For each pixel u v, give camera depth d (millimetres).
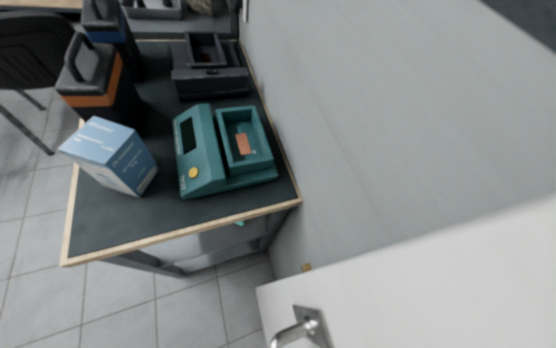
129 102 520
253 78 758
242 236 830
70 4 1800
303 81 429
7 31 780
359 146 306
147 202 473
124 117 485
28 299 976
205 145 489
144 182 472
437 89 192
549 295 63
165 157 536
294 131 523
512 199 157
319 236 501
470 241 82
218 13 917
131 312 1020
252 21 675
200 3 859
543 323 65
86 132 371
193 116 537
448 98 185
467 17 162
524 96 141
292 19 423
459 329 91
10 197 1169
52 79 996
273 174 536
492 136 161
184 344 998
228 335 1044
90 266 1080
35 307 967
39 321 947
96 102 421
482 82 161
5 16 755
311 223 532
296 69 449
